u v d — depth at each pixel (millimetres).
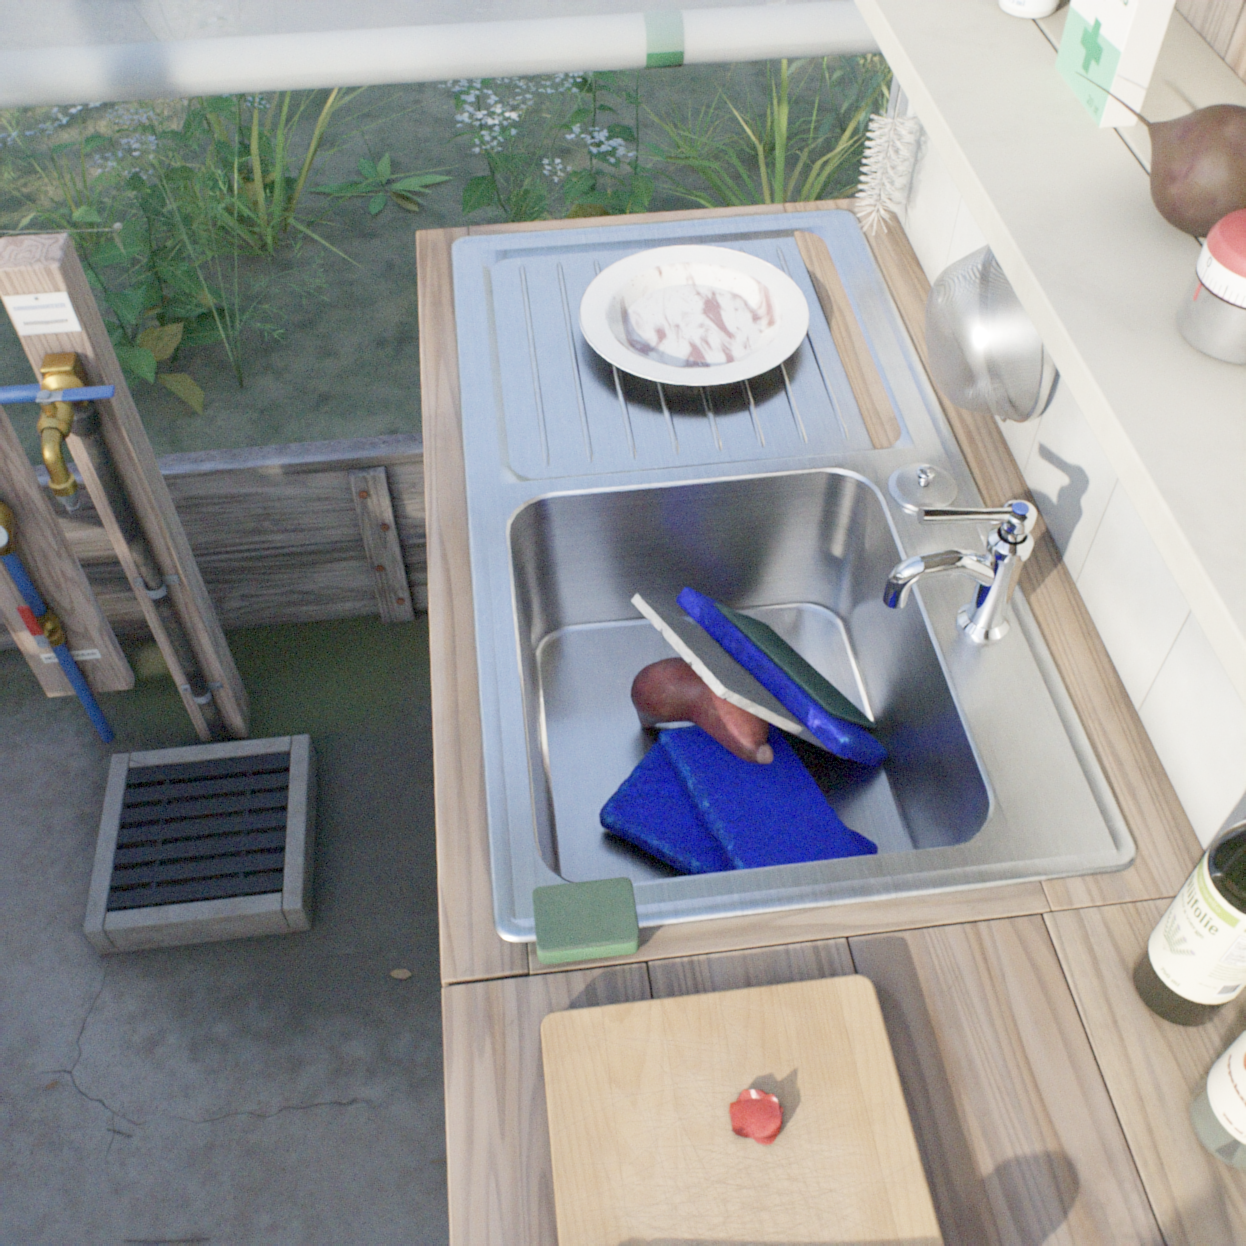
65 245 1477
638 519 1292
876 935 947
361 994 1862
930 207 1459
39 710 2203
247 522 2123
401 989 1868
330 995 1862
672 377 1346
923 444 1301
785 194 3166
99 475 1654
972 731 1066
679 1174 815
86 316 1525
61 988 1871
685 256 1493
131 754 2052
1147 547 1034
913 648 1184
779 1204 803
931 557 1062
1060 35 900
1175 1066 882
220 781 2018
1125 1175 835
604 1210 801
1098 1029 900
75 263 1504
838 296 1472
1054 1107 864
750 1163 819
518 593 1241
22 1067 1794
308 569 2227
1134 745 1059
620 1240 790
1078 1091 871
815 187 2989
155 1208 1671
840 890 967
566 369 1392
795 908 961
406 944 1914
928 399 1345
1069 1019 905
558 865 1200
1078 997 915
